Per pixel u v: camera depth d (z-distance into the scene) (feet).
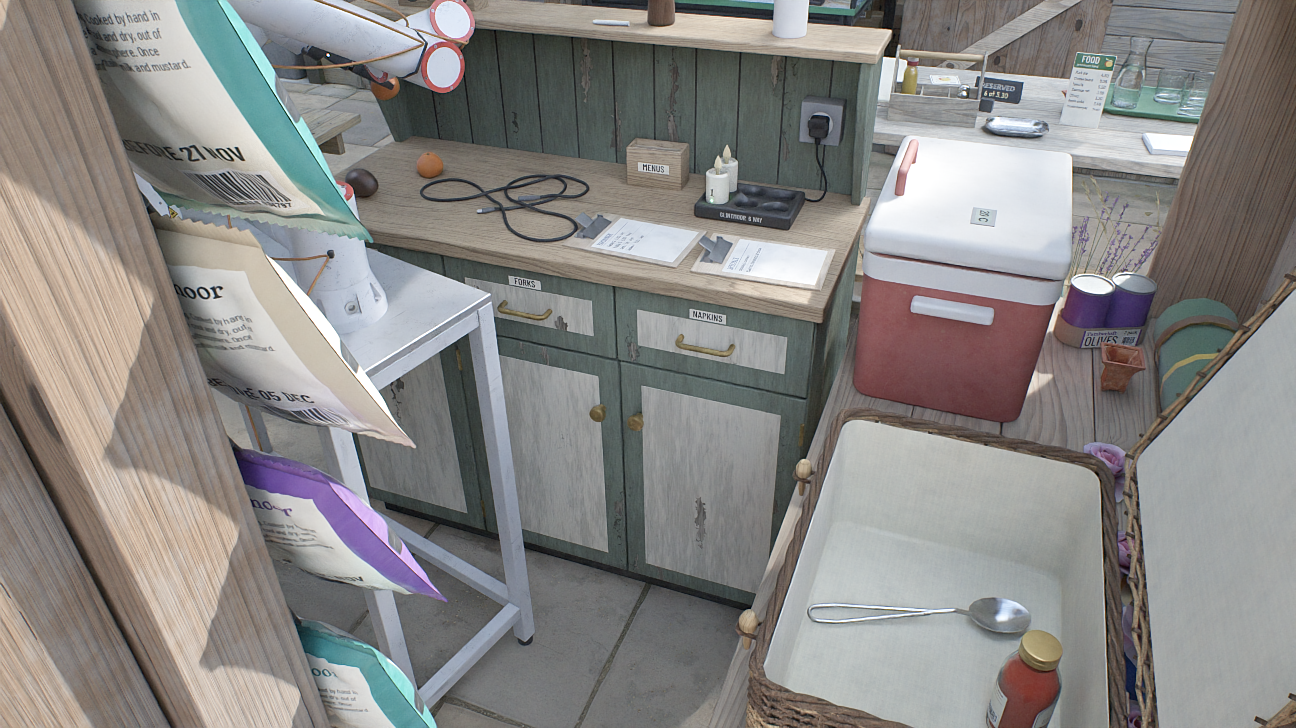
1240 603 2.461
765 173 6.497
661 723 6.265
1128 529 3.206
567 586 7.290
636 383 5.972
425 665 6.691
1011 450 3.679
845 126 6.105
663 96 6.464
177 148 1.263
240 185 1.338
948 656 3.579
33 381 1.081
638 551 6.869
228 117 1.198
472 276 5.991
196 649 1.418
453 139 7.321
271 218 1.493
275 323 1.332
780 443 5.802
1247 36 4.715
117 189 1.133
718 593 6.795
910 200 4.738
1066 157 5.183
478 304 5.112
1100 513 3.372
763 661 2.841
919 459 3.854
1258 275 5.319
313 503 1.503
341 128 12.098
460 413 6.762
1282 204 5.074
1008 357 4.595
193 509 1.356
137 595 1.293
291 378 1.449
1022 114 8.923
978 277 4.406
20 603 1.183
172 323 1.253
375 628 5.402
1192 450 3.101
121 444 1.212
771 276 5.362
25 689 1.214
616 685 6.523
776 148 6.366
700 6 12.158
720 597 7.061
